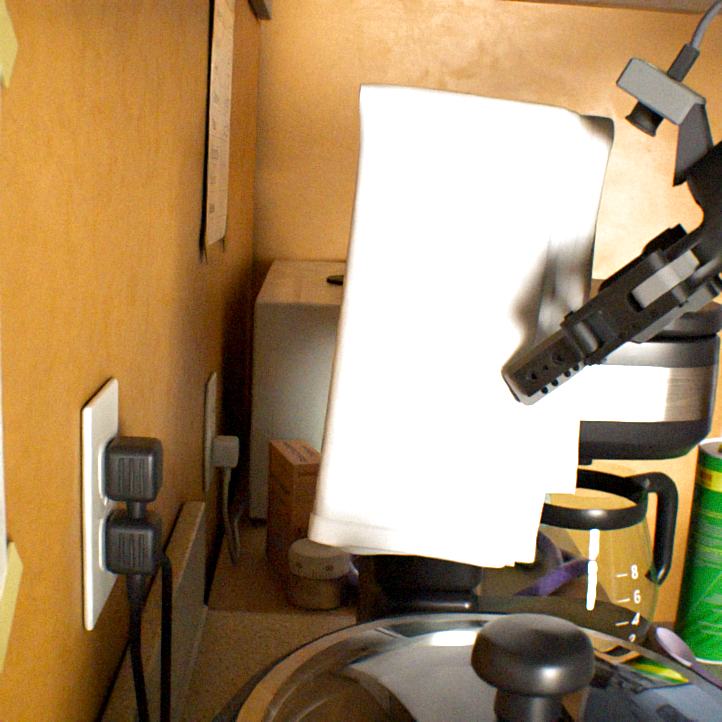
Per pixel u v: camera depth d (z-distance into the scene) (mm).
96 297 518
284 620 900
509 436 512
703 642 822
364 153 520
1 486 347
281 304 1238
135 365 642
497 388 512
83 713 508
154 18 651
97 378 528
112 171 544
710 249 448
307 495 1098
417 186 521
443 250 521
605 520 716
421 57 1735
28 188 385
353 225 521
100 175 514
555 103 1740
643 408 661
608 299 449
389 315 515
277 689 411
